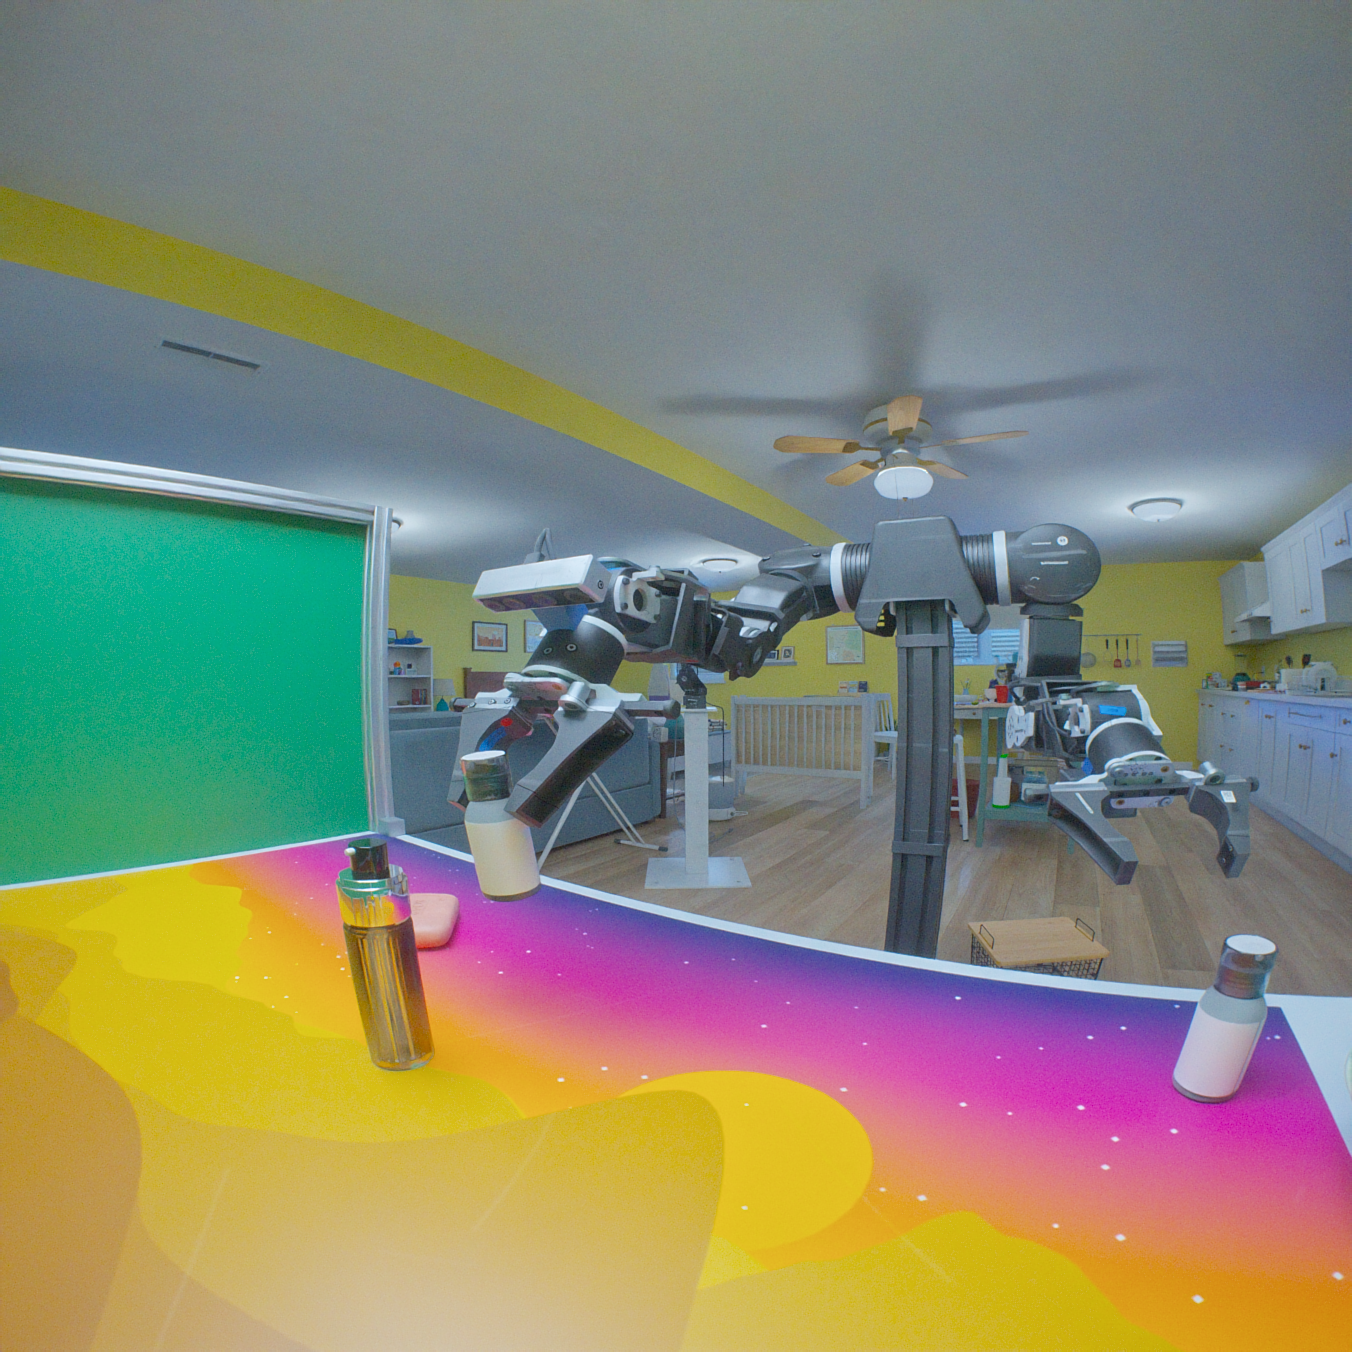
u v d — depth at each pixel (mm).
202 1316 98
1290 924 1473
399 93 710
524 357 1903
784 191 1071
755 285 1486
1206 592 4674
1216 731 4142
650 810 3725
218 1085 235
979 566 631
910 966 411
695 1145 228
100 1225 122
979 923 1582
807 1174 203
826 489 3487
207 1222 142
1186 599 4794
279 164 836
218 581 669
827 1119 243
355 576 831
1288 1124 160
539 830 2979
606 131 880
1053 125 731
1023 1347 96
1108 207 937
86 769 538
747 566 6048
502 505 3768
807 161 961
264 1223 150
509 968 425
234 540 682
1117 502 3281
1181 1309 92
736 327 1731
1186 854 2419
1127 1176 164
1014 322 1541
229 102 630
